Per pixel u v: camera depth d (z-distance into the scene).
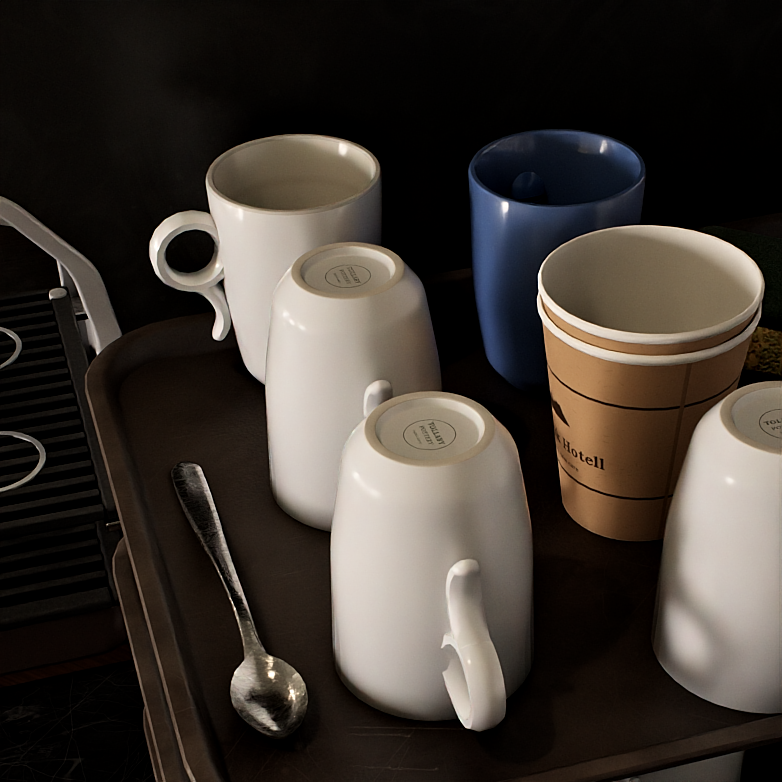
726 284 0.603
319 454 0.609
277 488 0.638
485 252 0.660
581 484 0.613
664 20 0.728
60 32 0.655
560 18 0.713
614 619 0.586
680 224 0.795
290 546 0.624
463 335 0.742
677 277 0.617
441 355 0.729
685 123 0.762
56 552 0.870
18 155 0.680
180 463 0.663
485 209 0.647
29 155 0.681
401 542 0.507
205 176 0.709
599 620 0.586
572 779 0.508
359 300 0.580
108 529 0.831
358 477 0.509
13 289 2.973
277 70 0.690
